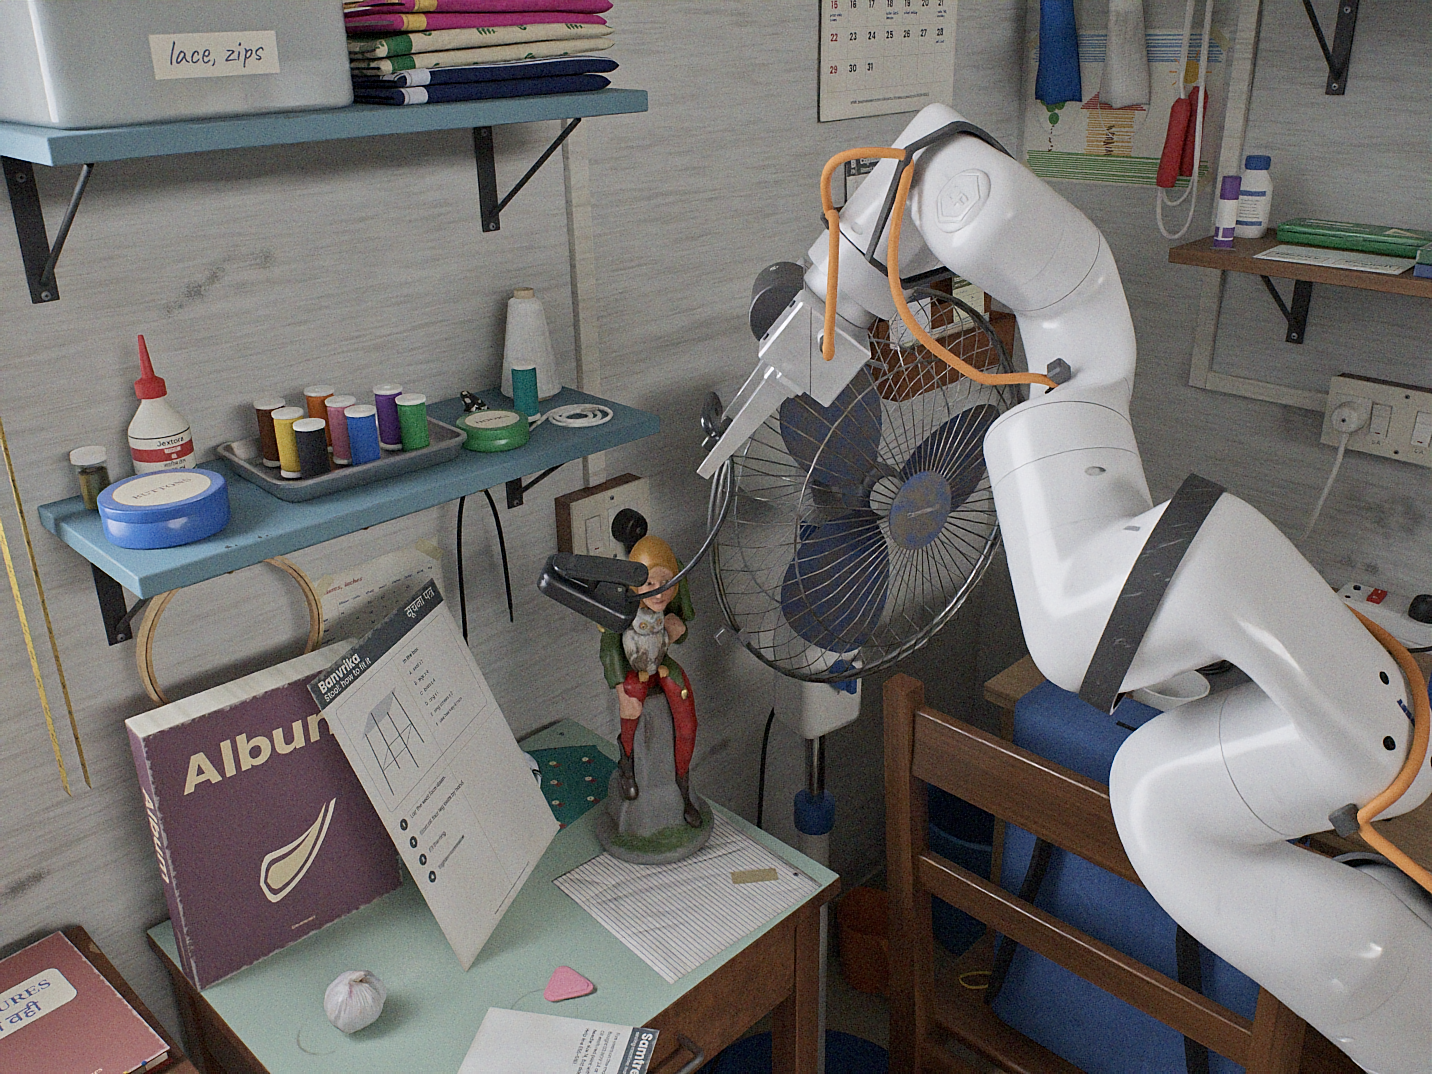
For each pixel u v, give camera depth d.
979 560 1.458
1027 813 1.138
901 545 1.262
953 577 2.102
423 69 0.955
